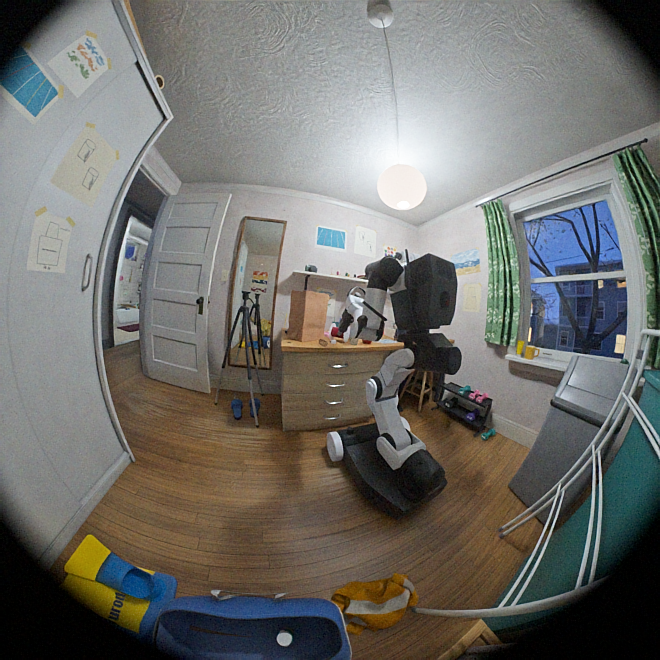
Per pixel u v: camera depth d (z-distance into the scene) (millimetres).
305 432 986
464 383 1178
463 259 1391
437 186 1213
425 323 576
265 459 665
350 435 781
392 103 556
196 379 1154
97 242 276
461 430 855
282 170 1292
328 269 1705
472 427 848
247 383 1417
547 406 407
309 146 1001
